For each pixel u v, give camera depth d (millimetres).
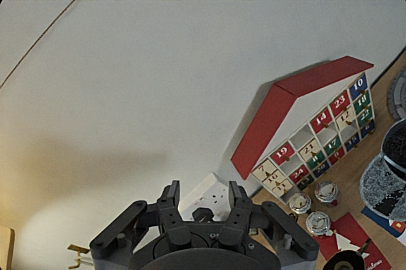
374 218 400
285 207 546
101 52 316
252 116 485
